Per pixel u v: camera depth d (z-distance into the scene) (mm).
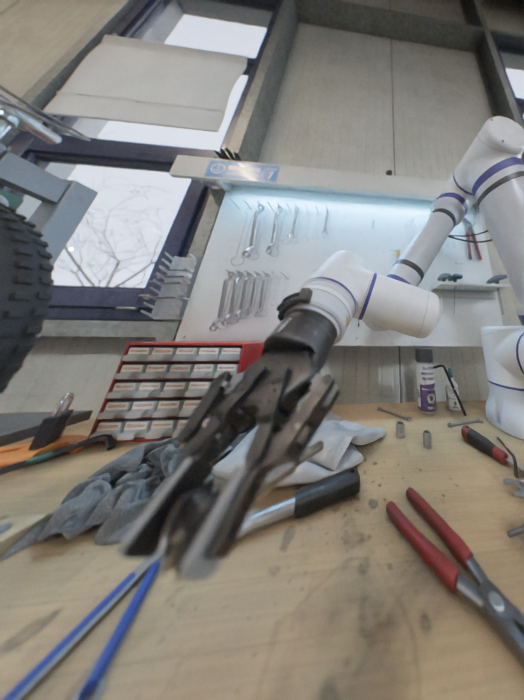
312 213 819
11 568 182
